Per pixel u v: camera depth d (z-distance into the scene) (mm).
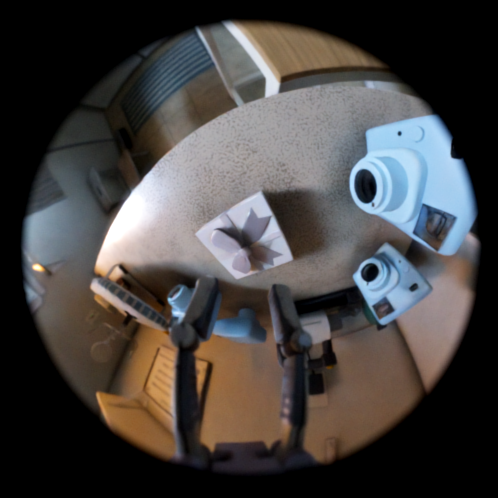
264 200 99
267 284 233
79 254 337
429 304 84
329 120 68
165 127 560
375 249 158
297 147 94
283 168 110
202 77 316
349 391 132
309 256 181
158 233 175
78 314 240
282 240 123
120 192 686
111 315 464
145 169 777
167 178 119
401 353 118
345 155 88
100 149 389
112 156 531
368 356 179
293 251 178
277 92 87
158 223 163
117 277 342
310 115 69
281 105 67
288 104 65
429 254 95
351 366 186
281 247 128
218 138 93
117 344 408
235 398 217
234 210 107
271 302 74
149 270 252
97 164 408
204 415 165
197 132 87
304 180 115
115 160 574
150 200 138
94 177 363
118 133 419
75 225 312
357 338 240
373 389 98
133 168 570
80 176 291
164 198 137
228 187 127
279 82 66
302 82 67
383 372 116
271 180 119
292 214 142
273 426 120
